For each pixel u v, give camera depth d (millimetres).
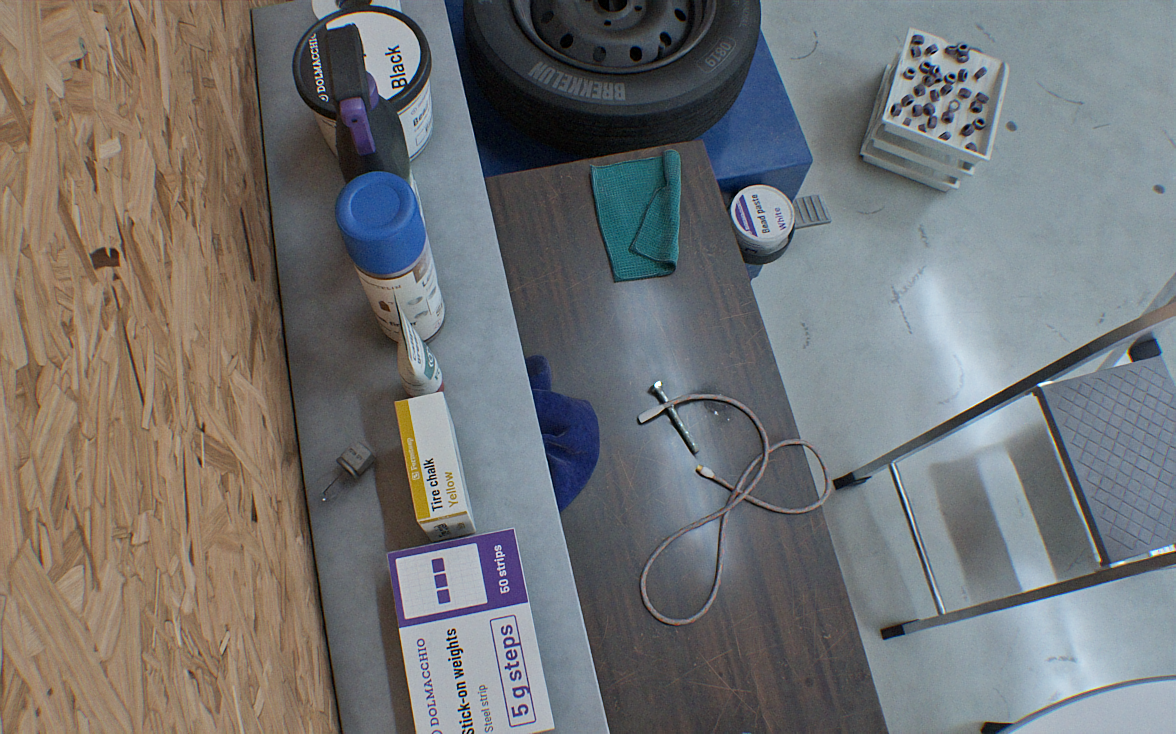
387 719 732
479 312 860
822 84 2615
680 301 1394
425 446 716
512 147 1814
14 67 371
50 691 304
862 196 2483
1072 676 2041
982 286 2394
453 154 920
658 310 1388
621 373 1352
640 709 1188
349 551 780
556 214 1443
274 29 975
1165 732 1299
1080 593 2110
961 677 2040
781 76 2621
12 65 370
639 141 1637
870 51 2663
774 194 1811
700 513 1281
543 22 1846
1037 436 2248
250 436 659
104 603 363
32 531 317
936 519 2171
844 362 2310
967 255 2426
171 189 577
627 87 1571
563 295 1395
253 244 797
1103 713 1308
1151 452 1565
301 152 919
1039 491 2198
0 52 360
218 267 661
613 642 1218
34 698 293
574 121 1595
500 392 832
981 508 2182
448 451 715
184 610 452
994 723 1961
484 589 712
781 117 1852
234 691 499
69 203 408
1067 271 2416
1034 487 2201
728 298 1397
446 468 710
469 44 1660
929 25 2707
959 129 2294
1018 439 2245
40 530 323
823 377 2295
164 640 417
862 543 2149
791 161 1816
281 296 863
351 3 945
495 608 707
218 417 587
